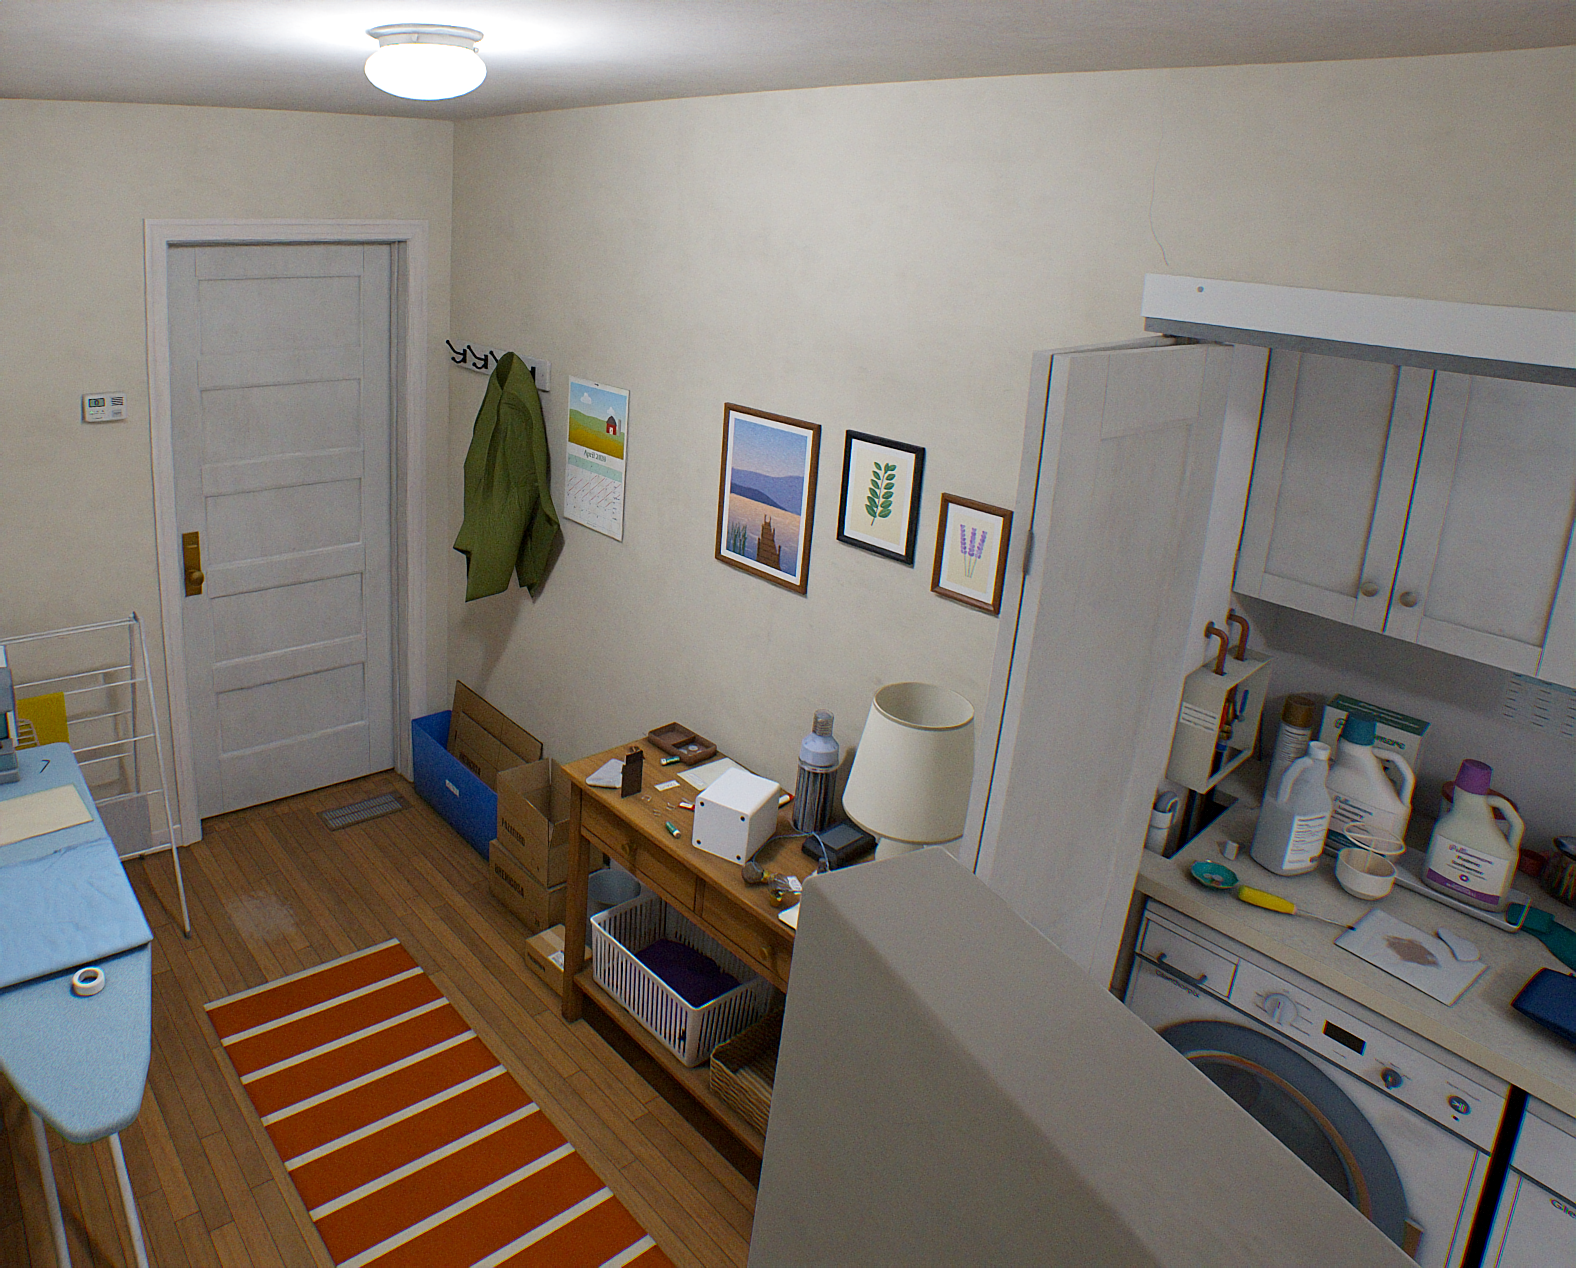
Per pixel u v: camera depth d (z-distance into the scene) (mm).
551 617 3278
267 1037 2545
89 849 1951
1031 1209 134
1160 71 1610
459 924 3067
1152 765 1651
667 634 2813
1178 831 2176
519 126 3196
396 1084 2418
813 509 2343
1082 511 1364
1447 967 1588
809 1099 193
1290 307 1419
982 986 165
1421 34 1170
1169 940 1876
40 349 2879
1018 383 1895
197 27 1632
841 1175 182
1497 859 1707
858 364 2209
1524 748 1908
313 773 3757
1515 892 1767
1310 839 1839
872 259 2153
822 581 2341
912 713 2035
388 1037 2577
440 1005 2708
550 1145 2252
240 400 3378
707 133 2524
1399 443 1777
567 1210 2077
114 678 3163
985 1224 143
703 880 2165
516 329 3304
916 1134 160
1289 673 2292
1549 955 1621
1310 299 1395
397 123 3405
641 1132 2300
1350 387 1849
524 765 3217
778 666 2475
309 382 3506
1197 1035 1817
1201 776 1976
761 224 2406
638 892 2894
